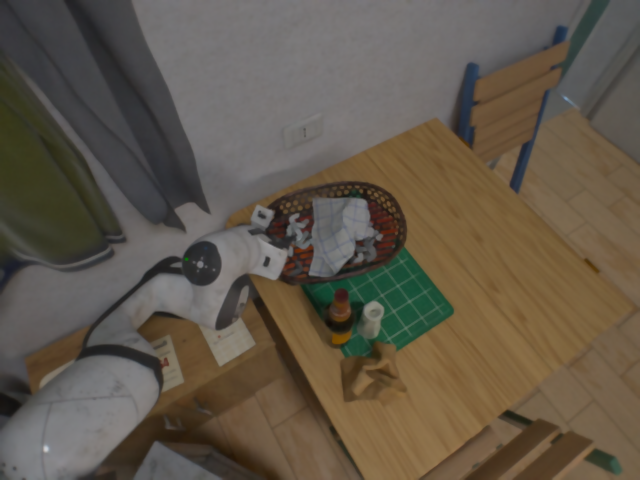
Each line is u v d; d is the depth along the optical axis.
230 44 0.705
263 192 1.107
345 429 0.826
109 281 1.039
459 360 0.899
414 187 1.145
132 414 0.439
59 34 0.449
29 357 1.066
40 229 0.686
